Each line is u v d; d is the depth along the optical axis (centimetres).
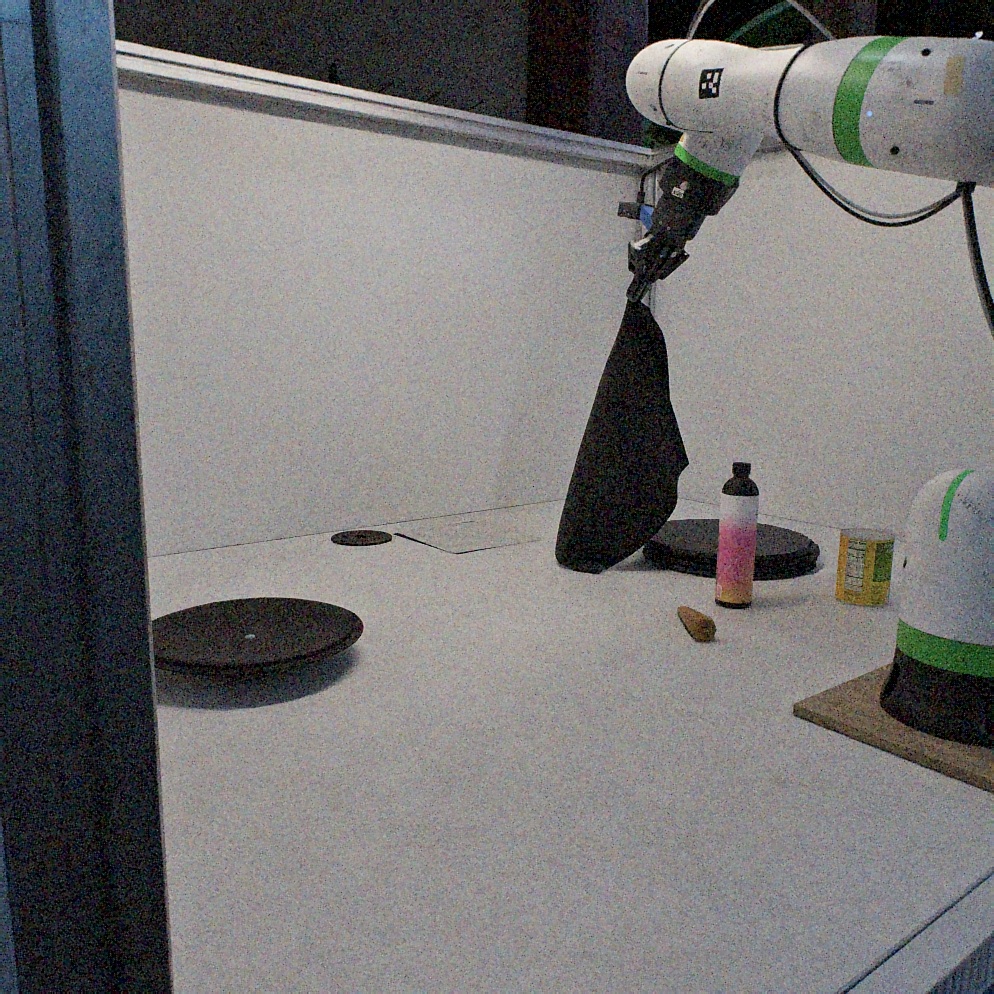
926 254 162.7
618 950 56.5
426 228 176.9
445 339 183.7
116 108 21.6
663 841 68.7
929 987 54.0
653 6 907.7
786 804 74.4
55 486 22.8
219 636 105.0
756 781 78.2
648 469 144.4
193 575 141.6
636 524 144.9
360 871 64.4
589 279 206.0
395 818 71.5
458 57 271.8
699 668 104.7
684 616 118.8
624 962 55.4
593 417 145.3
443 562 151.7
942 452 164.2
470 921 59.1
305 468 168.4
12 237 20.6
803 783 77.9
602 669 103.9
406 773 78.8
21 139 21.2
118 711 23.8
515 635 115.3
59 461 22.8
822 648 111.9
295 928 58.1
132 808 24.5
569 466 211.1
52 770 23.0
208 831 69.3
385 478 179.8
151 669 24.2
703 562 146.0
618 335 143.6
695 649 111.0
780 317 188.2
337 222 164.8
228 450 158.5
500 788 76.4
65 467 22.9
